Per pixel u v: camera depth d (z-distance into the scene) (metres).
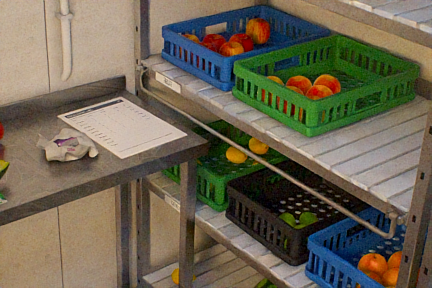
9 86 2.032
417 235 1.554
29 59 2.038
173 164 1.933
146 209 2.477
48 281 2.387
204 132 2.446
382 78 1.901
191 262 2.158
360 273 1.789
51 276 2.387
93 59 2.167
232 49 2.118
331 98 1.790
